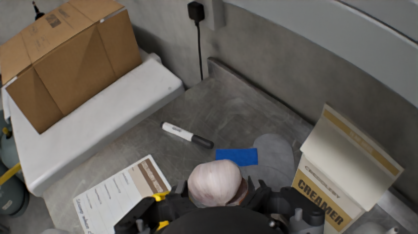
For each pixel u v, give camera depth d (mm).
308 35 95
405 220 386
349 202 299
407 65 65
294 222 159
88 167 581
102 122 668
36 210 1401
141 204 193
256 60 575
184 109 666
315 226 149
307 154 336
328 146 319
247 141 585
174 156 580
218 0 530
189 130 622
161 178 546
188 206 174
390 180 260
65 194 537
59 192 541
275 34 482
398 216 400
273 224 114
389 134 375
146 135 625
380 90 352
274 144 569
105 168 575
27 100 577
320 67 437
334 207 335
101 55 680
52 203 522
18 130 687
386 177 264
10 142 1179
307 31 94
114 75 749
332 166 312
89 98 727
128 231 153
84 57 644
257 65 582
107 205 513
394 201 396
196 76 863
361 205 278
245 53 592
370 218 428
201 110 658
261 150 564
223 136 601
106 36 659
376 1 63
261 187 207
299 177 382
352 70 381
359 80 379
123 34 694
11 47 634
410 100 70
